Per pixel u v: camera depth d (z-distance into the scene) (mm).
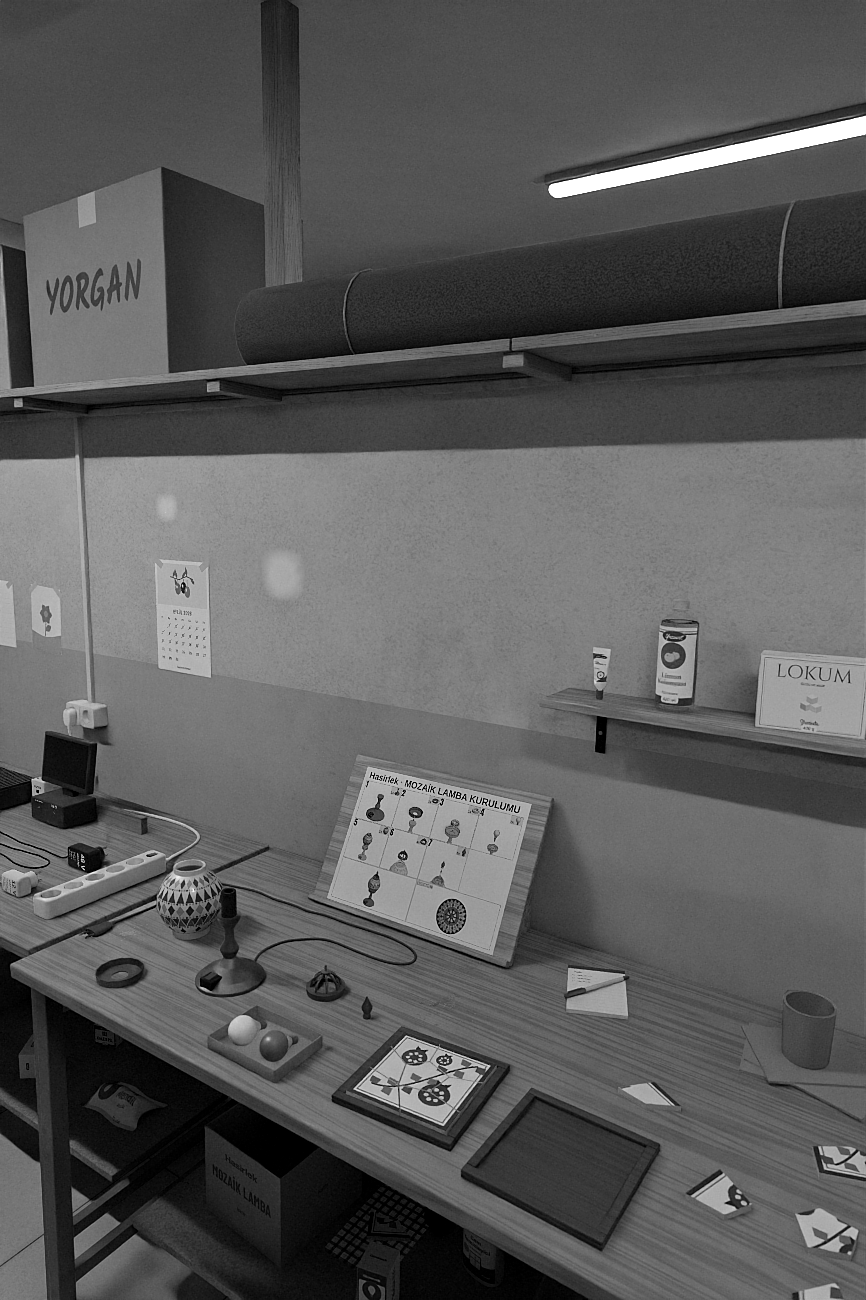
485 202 3110
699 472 1500
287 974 1610
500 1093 1295
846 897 1455
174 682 2356
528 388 1659
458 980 1600
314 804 2119
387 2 1904
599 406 1585
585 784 1699
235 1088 1305
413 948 1712
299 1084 1307
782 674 1375
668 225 1354
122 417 2334
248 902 1897
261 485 2082
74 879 1900
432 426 1791
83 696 2598
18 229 3471
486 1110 1259
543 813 1722
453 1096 1264
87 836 2254
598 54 2100
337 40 2060
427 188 2986
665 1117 1253
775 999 1544
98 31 2051
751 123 2456
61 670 2644
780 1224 1072
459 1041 1418
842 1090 1310
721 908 1578
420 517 1836
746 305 1288
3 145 2719
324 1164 1831
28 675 2748
